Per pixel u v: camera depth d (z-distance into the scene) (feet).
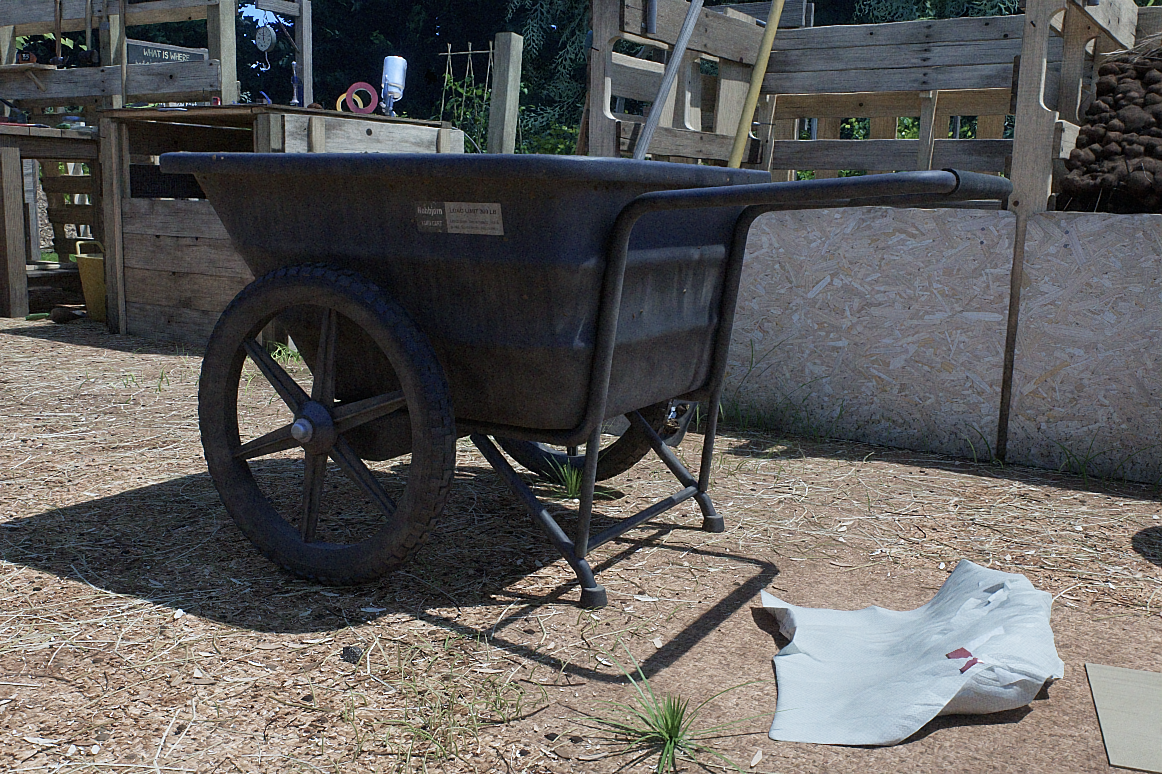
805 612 5.582
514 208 5.076
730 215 6.559
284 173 5.512
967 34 11.949
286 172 5.501
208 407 5.982
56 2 18.541
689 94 12.011
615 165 4.997
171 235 14.537
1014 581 5.154
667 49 11.853
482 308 5.362
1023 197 8.713
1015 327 8.868
